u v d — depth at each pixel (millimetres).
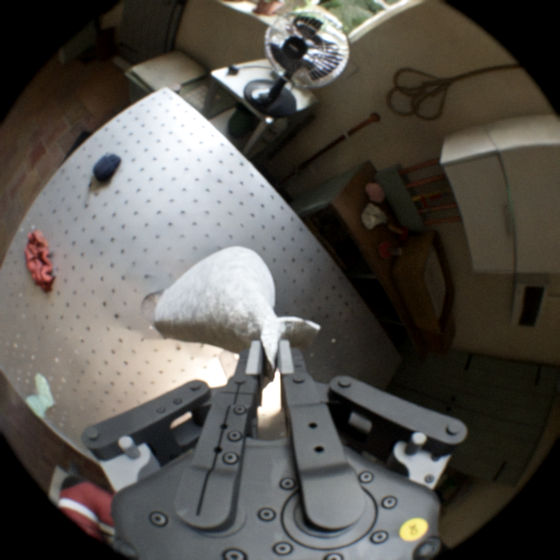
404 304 878
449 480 622
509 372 707
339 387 71
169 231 507
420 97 381
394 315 1079
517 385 575
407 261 752
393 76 360
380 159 721
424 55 224
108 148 383
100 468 667
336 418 69
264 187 634
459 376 1088
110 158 366
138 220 463
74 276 370
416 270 686
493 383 786
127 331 453
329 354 777
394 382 1536
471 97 235
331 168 945
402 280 768
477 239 400
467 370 1060
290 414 52
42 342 289
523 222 233
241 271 196
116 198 423
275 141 915
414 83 348
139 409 50
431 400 1146
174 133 483
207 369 562
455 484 542
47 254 295
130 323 458
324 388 78
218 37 465
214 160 553
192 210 534
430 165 528
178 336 297
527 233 235
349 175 776
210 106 608
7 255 192
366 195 734
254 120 732
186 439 59
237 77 469
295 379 76
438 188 622
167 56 534
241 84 479
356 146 745
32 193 527
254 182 617
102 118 748
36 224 274
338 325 792
